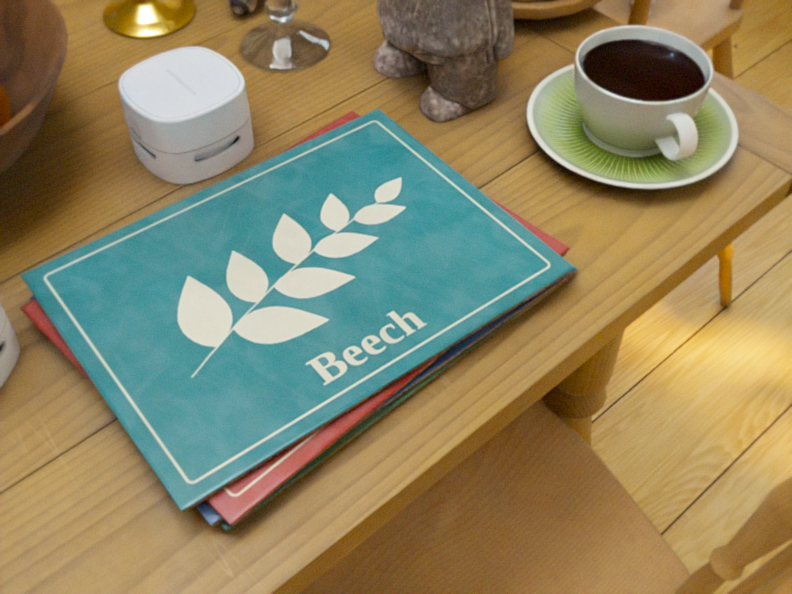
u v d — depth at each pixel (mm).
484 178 702
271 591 486
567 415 943
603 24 842
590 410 943
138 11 831
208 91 677
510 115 753
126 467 535
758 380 1508
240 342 567
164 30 828
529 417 915
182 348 564
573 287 628
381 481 529
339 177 668
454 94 737
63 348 571
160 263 611
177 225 635
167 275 604
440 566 819
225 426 526
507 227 633
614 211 678
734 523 1339
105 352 562
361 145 691
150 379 548
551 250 619
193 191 692
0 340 562
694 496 1368
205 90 678
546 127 723
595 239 659
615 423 1453
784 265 1679
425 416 559
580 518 846
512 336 600
